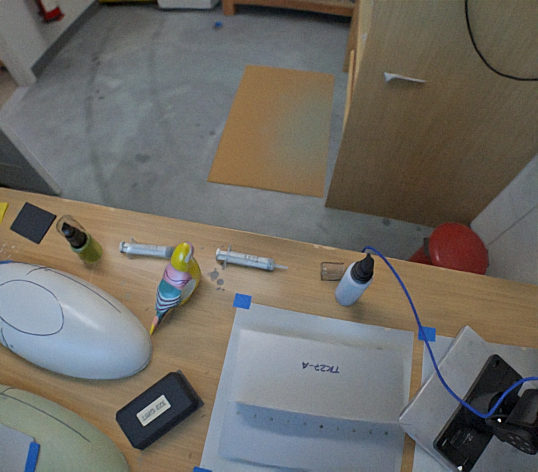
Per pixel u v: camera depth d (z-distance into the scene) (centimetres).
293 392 47.4
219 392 49.0
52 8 192.0
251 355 49.8
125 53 224.0
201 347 52.3
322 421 45.4
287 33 233.0
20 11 180.2
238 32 233.4
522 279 102.8
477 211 140.3
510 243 113.9
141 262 58.6
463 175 122.6
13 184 167.9
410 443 45.6
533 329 53.0
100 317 47.9
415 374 50.3
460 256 111.0
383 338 52.8
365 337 53.0
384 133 114.0
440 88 91.8
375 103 103.3
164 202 165.1
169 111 194.1
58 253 59.1
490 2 65.1
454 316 54.5
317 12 249.1
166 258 59.0
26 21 188.4
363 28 117.3
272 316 54.5
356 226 159.9
